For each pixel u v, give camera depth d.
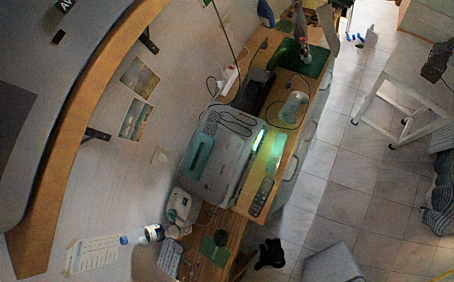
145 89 0.444
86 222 0.263
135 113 0.428
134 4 0.117
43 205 0.054
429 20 1.605
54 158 0.066
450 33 1.606
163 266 0.562
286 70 0.830
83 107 0.090
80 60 0.078
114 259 0.347
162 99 0.529
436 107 0.736
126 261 0.402
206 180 0.533
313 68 0.826
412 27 1.796
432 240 1.217
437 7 1.420
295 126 0.740
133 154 0.449
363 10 2.084
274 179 0.671
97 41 0.089
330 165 1.465
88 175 0.281
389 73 0.780
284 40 0.888
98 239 0.296
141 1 0.116
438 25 1.601
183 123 0.674
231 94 0.793
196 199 0.654
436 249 1.185
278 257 1.135
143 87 0.434
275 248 1.162
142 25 0.127
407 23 1.779
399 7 2.122
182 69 0.579
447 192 0.968
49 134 0.061
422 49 0.835
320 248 1.243
